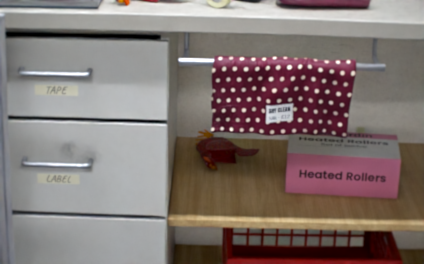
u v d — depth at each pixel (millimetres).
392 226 2452
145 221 2401
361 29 2224
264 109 2217
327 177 2578
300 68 2189
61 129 2329
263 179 2670
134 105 2310
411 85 2899
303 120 2232
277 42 2861
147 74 2286
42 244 2423
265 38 2858
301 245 2956
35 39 2262
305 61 2196
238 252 2949
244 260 2524
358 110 2924
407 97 2910
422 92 2905
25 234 2415
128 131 2330
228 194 2581
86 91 2300
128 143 2339
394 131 2943
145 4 2285
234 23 2222
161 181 2368
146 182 2369
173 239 2915
